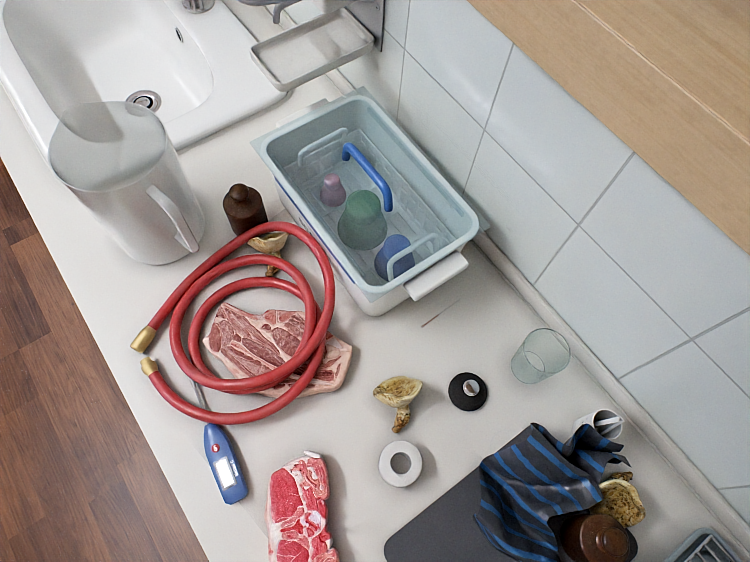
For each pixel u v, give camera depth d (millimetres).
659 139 176
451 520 569
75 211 718
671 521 582
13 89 781
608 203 478
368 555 554
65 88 958
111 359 632
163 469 582
